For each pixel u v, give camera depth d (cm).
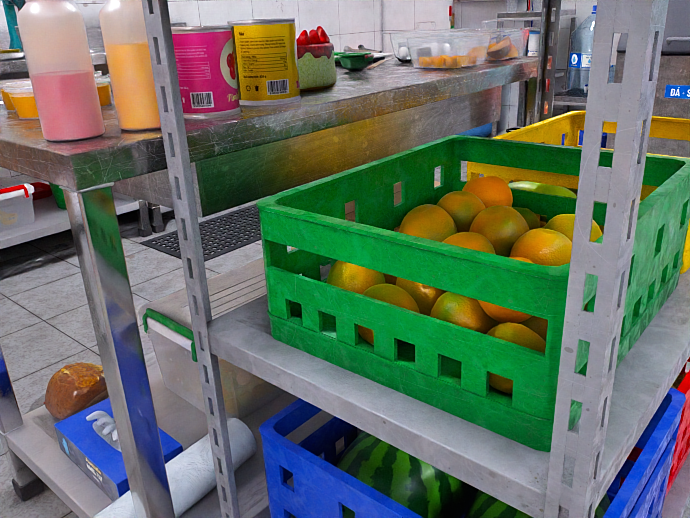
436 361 58.0
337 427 99.0
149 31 63.9
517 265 49.2
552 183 94.4
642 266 64.3
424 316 57.6
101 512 90.9
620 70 297.0
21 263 253.2
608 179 37.5
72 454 111.3
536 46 358.7
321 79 104.4
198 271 72.7
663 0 34.4
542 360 50.4
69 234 284.8
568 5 376.5
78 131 69.5
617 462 53.5
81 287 227.9
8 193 236.0
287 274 68.3
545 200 92.1
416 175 92.0
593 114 36.9
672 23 278.9
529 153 91.3
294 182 102.9
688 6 276.0
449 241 67.1
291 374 66.9
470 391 56.5
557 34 133.8
